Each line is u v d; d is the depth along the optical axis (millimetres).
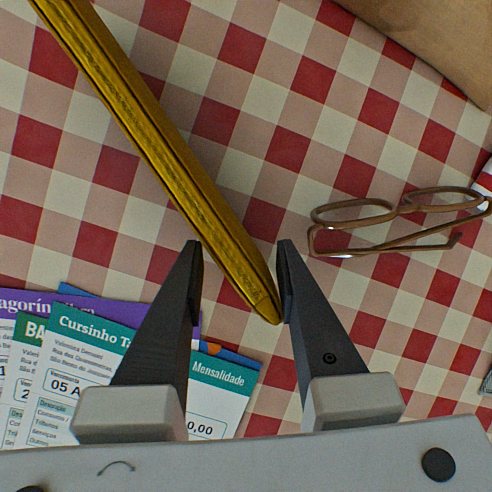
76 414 66
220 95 207
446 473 56
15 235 200
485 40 199
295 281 112
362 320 257
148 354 83
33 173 195
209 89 205
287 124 218
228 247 110
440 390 285
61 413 224
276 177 224
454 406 292
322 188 231
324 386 78
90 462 53
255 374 244
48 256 206
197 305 112
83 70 95
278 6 201
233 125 212
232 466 56
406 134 234
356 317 255
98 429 65
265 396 255
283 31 205
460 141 243
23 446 224
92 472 52
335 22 210
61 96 189
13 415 218
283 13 203
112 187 206
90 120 195
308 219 234
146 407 69
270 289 118
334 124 224
